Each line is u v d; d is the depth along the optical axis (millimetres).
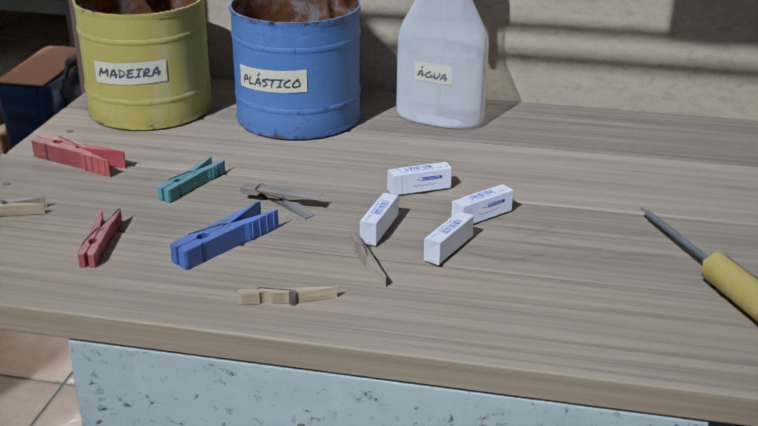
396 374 663
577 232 805
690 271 752
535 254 773
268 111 955
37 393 1875
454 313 698
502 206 825
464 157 934
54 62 2528
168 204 845
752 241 794
